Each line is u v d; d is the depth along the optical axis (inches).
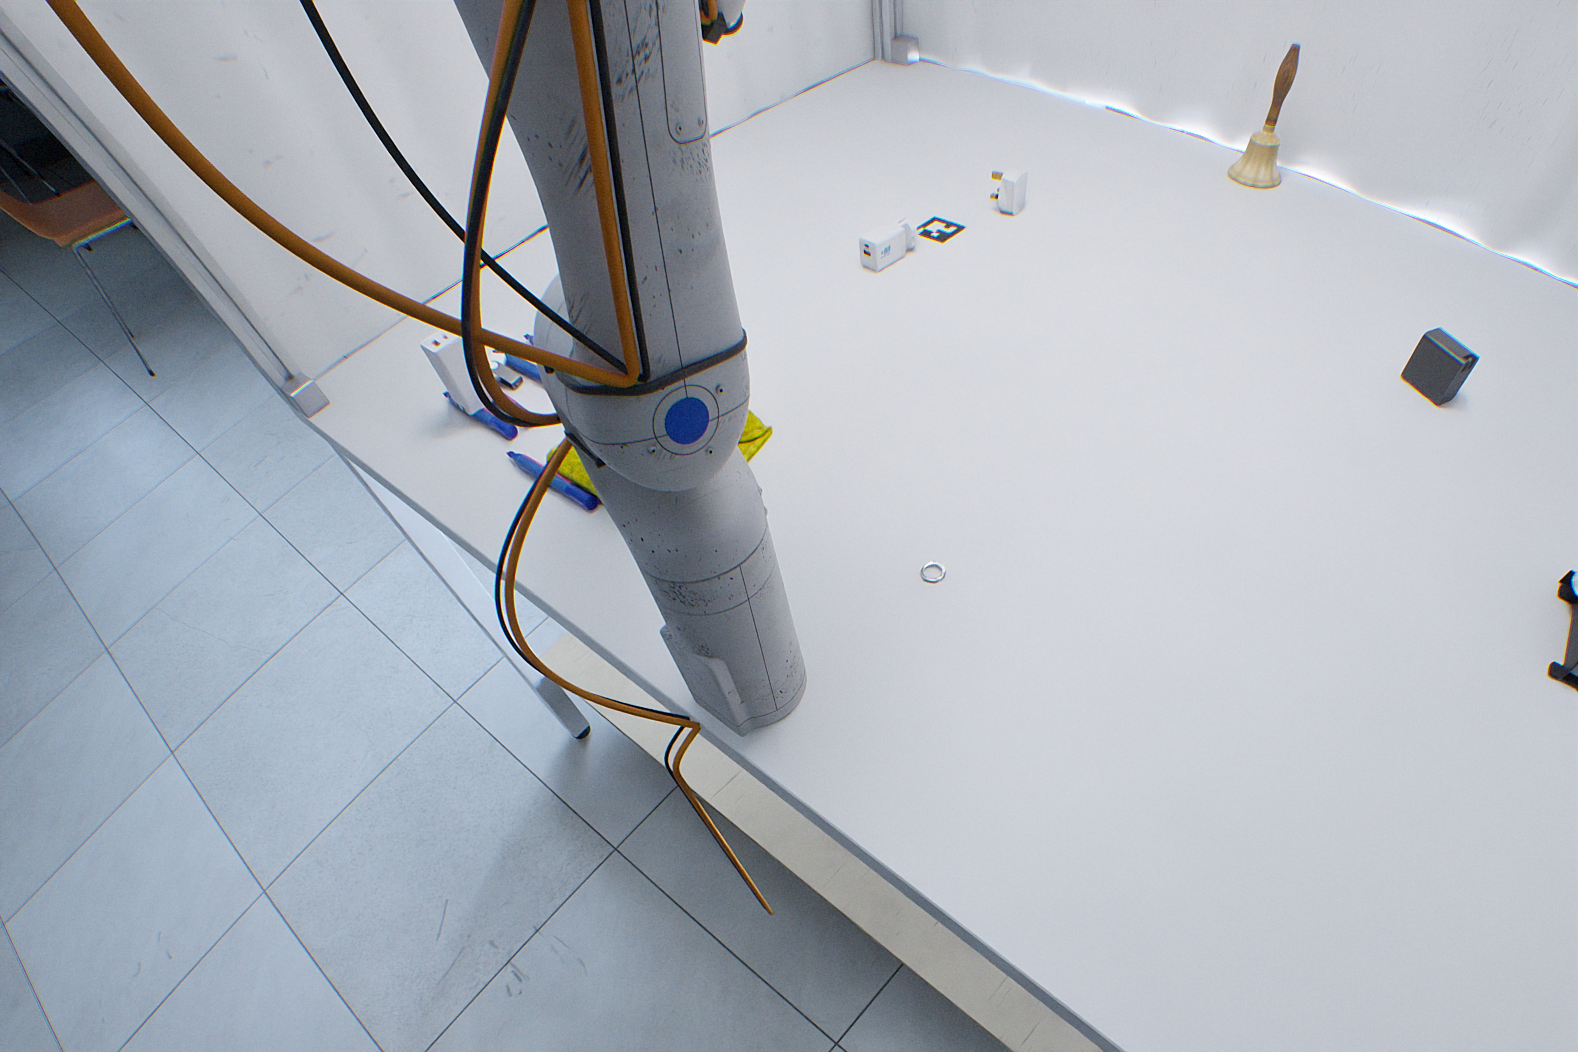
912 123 39.33
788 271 33.04
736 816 50.82
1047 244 33.01
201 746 67.91
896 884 22.03
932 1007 54.63
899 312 31.15
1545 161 28.70
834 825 21.87
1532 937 19.43
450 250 33.95
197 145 24.37
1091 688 23.13
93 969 59.42
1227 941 19.96
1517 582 24.12
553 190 8.84
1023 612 24.36
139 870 63.01
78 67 21.59
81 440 92.29
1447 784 21.32
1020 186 33.08
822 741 22.92
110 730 69.90
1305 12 30.23
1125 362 29.15
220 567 77.83
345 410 31.59
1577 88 26.63
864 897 48.20
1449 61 28.34
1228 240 32.90
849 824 21.84
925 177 36.31
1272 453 26.81
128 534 82.32
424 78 28.11
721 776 52.03
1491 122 29.13
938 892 20.93
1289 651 23.33
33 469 90.68
